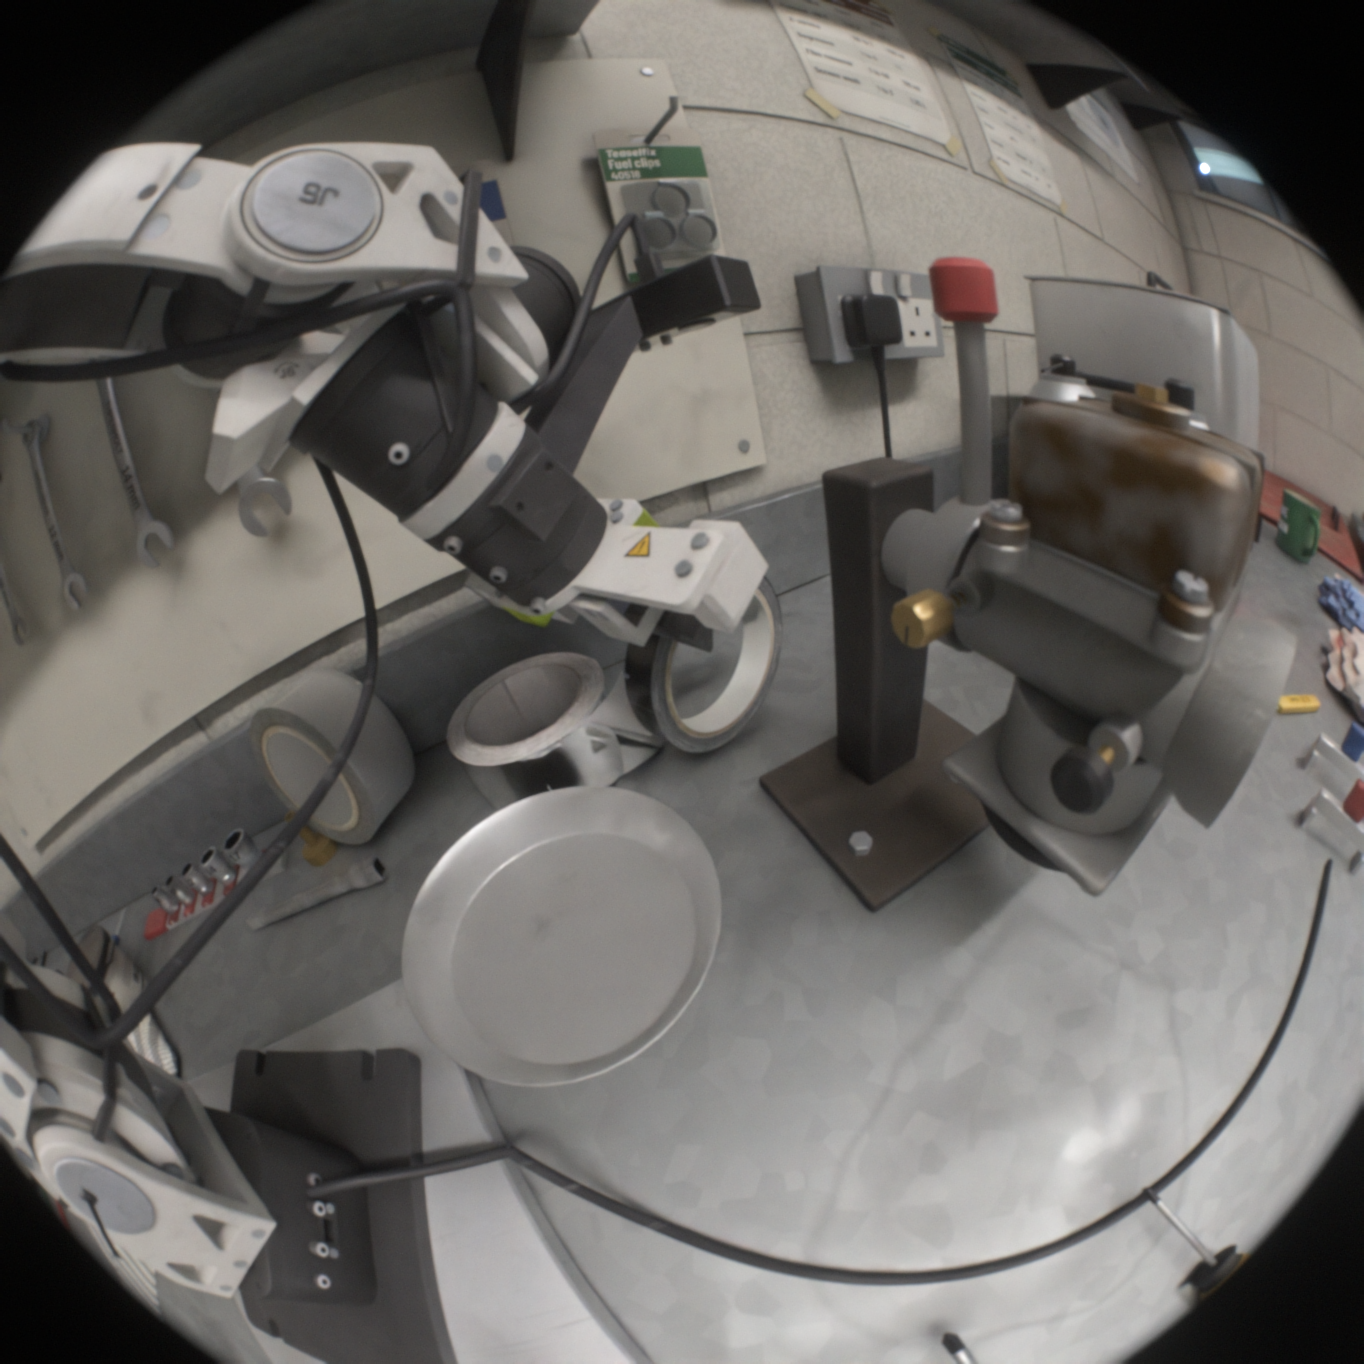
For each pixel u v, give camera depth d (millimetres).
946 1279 70
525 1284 90
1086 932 160
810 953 197
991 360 424
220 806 312
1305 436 402
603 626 202
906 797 239
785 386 364
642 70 153
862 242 309
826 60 164
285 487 229
